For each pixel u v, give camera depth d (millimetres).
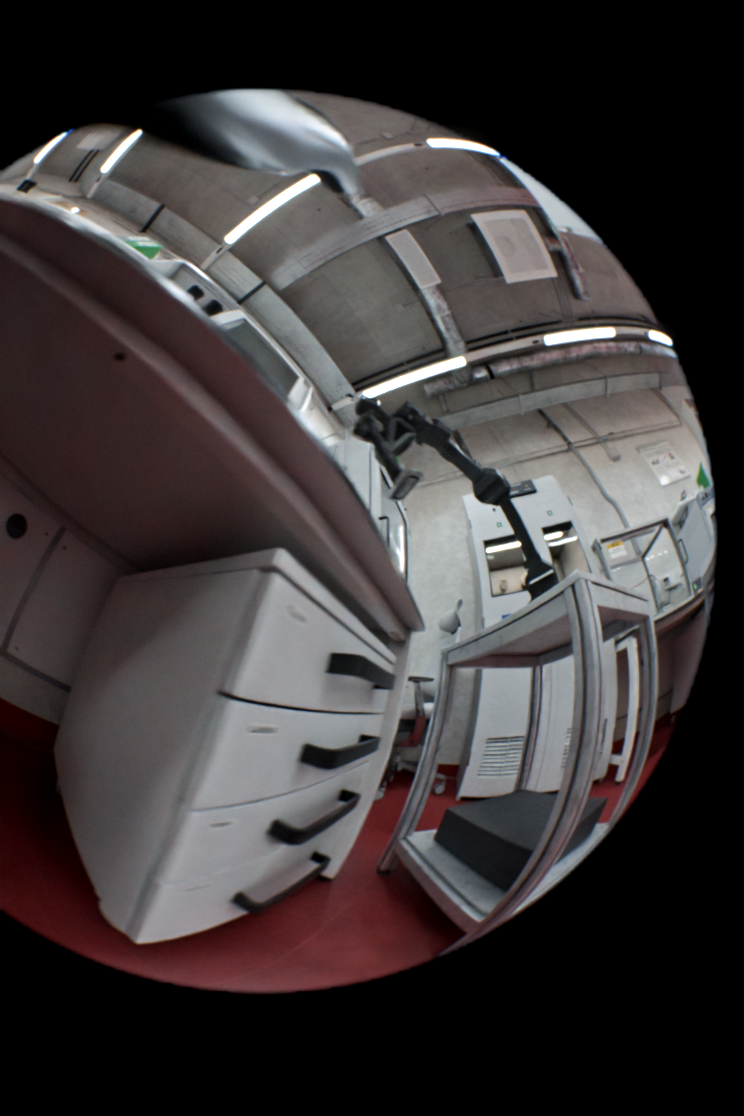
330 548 293
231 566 258
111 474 350
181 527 425
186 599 281
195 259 1150
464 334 1414
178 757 143
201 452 266
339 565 317
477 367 1531
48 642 461
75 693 378
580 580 135
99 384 204
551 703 401
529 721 297
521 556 1156
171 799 114
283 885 109
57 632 490
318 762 179
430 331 1607
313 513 276
